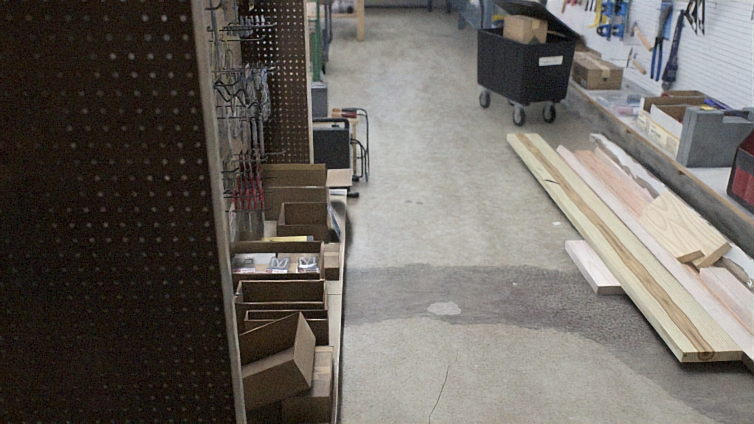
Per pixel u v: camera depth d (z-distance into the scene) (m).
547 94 4.093
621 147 3.690
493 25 6.675
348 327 2.114
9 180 0.950
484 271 2.460
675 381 1.873
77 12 0.854
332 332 1.882
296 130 2.774
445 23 8.573
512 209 2.996
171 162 0.942
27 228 0.977
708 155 2.720
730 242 2.449
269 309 1.743
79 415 1.122
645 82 4.050
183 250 1.000
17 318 1.039
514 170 3.471
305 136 2.786
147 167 0.944
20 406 1.110
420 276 2.422
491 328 2.113
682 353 1.882
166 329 1.057
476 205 3.036
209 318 1.051
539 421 1.719
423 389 1.835
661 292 2.182
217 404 1.122
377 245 2.653
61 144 0.926
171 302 1.037
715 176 2.650
